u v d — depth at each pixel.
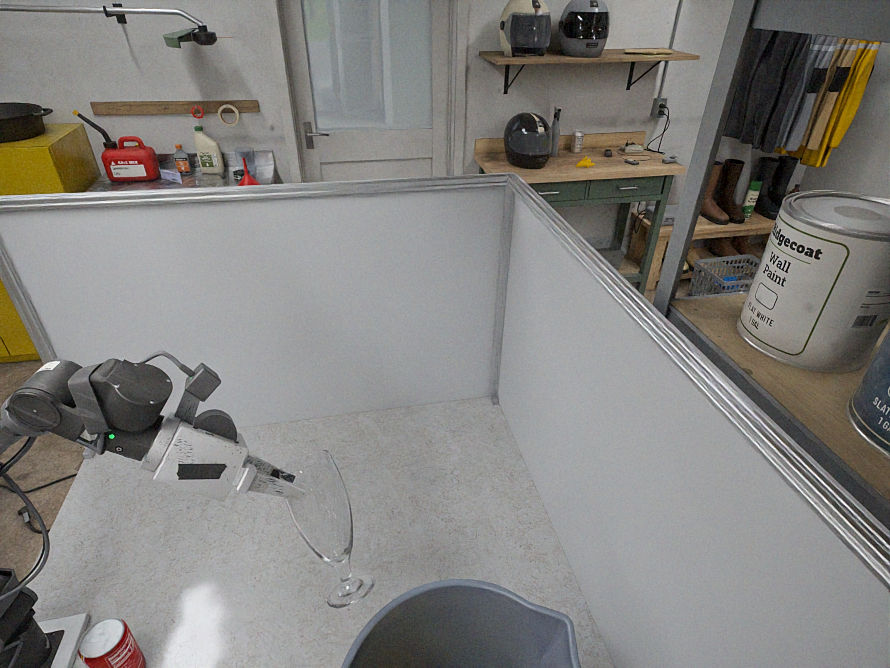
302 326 1.298
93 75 2.712
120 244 1.112
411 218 1.206
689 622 0.707
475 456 1.349
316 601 1.037
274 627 0.996
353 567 1.095
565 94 3.208
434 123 3.253
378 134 3.224
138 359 1.259
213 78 2.814
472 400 1.526
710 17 3.141
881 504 0.543
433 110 3.212
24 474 2.320
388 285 1.285
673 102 3.367
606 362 0.855
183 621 1.005
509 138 2.990
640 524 0.803
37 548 2.029
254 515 1.197
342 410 1.462
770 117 3.079
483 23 2.921
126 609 1.024
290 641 0.976
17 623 0.873
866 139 3.379
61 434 0.606
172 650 0.964
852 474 0.573
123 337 1.222
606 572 0.937
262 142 3.022
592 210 3.659
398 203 1.181
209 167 2.906
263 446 1.370
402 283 1.289
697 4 3.090
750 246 3.799
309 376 1.381
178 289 1.187
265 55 2.803
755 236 4.047
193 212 1.106
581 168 3.030
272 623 1.002
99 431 0.580
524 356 1.252
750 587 0.587
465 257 1.286
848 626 0.474
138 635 0.985
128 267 1.140
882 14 0.498
